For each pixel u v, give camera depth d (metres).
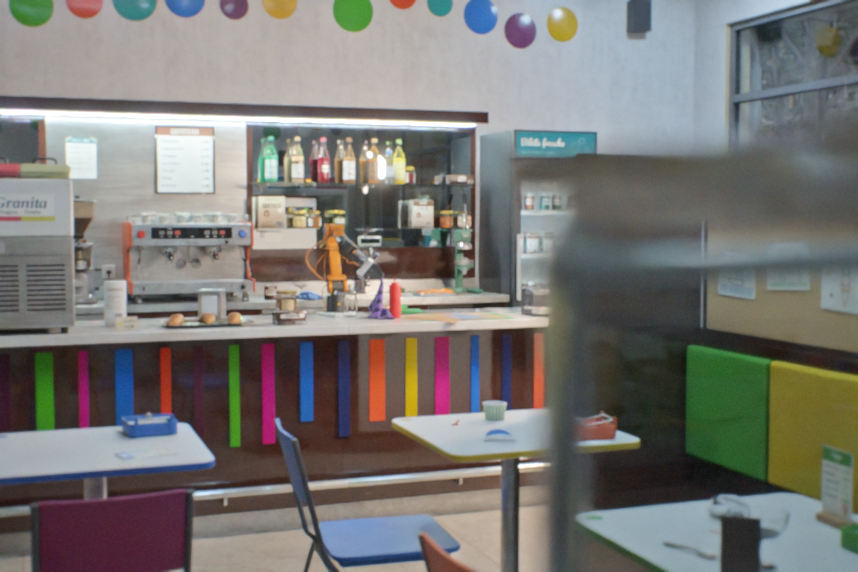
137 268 6.421
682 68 8.144
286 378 4.984
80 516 2.412
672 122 8.141
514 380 5.365
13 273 4.496
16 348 4.591
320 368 5.035
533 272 7.765
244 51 7.059
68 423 4.677
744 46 7.860
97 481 3.154
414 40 7.438
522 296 5.747
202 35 6.965
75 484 4.700
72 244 4.568
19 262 4.502
